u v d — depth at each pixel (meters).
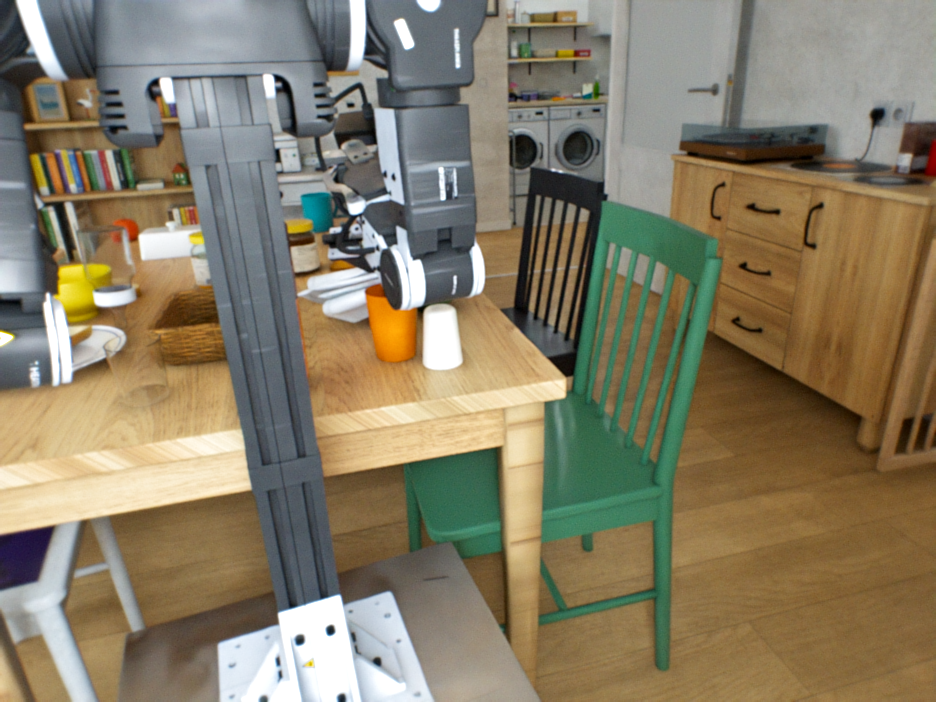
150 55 0.400
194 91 0.450
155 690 0.742
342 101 3.301
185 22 0.401
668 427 1.072
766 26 2.645
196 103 0.453
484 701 0.714
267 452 0.566
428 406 0.791
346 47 0.462
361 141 0.712
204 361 0.920
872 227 1.795
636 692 1.248
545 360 0.888
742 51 2.802
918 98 2.054
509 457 0.881
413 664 0.751
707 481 1.883
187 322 1.054
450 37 0.476
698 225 2.581
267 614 0.843
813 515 1.723
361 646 0.744
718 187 2.388
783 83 2.598
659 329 1.134
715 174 2.433
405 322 0.879
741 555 1.591
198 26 0.404
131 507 0.779
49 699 1.281
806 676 1.267
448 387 0.820
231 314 0.504
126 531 1.765
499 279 3.872
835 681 1.255
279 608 0.618
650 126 3.350
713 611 1.429
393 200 0.545
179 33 0.402
